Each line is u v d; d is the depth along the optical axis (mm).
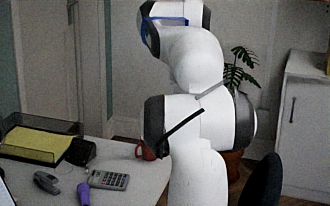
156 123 931
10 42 2342
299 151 2994
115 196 1869
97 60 3346
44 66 3006
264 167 1617
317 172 3014
